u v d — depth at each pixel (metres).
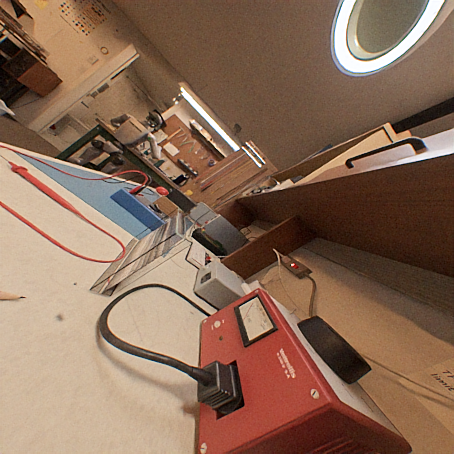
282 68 1.048
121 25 1.840
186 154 2.257
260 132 1.793
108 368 0.113
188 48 1.524
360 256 0.386
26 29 1.788
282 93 1.197
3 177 0.186
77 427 0.084
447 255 0.224
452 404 0.175
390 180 0.193
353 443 0.111
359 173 0.217
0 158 0.208
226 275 0.323
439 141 0.187
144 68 2.651
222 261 0.561
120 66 2.043
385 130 0.433
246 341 0.153
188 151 2.248
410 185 0.181
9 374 0.083
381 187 0.210
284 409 0.100
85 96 2.110
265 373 0.123
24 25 1.777
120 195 0.350
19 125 1.942
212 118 1.829
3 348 0.088
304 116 1.223
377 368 0.231
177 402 0.127
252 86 1.346
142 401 0.112
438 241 0.215
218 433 0.108
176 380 0.140
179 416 0.120
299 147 1.540
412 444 0.169
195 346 0.186
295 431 0.097
